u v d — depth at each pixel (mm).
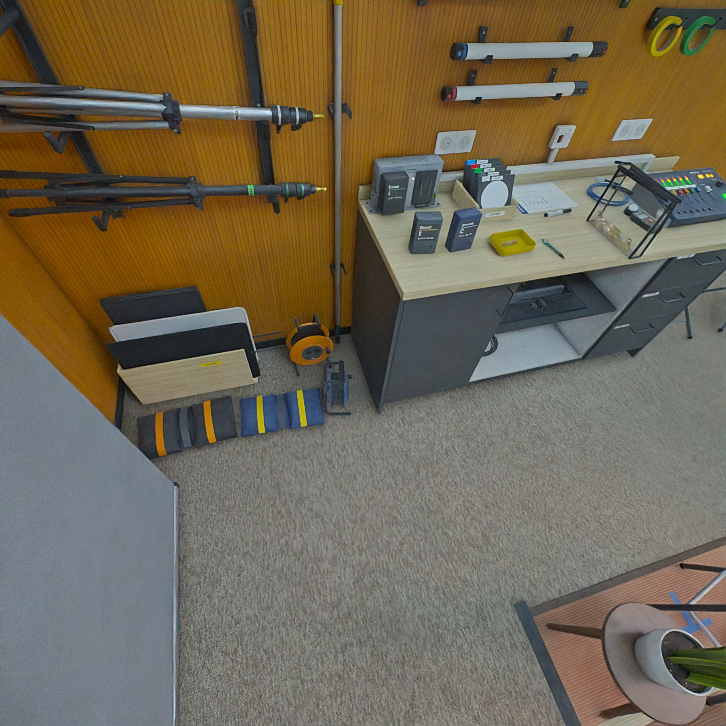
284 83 1249
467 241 1432
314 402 1990
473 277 1372
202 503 1711
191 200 1340
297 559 1600
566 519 1765
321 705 1333
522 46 1281
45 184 1291
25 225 1375
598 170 1853
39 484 824
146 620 1187
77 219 1407
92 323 1790
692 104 1739
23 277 1372
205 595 1506
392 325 1493
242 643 1423
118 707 954
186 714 1299
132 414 1950
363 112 1385
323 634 1454
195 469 1801
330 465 1852
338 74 1244
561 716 1354
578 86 1439
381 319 1628
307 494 1763
